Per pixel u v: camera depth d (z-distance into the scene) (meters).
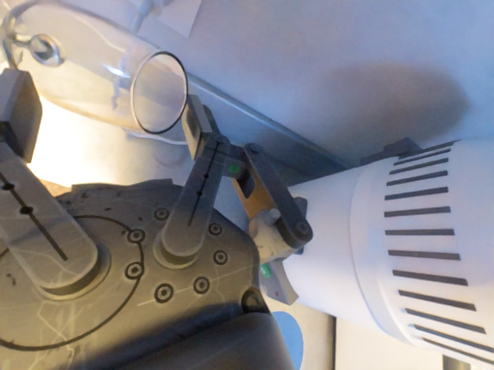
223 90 0.348
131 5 0.245
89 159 0.315
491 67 0.243
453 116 0.318
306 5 0.216
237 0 0.222
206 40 0.271
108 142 0.333
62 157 0.299
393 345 0.382
